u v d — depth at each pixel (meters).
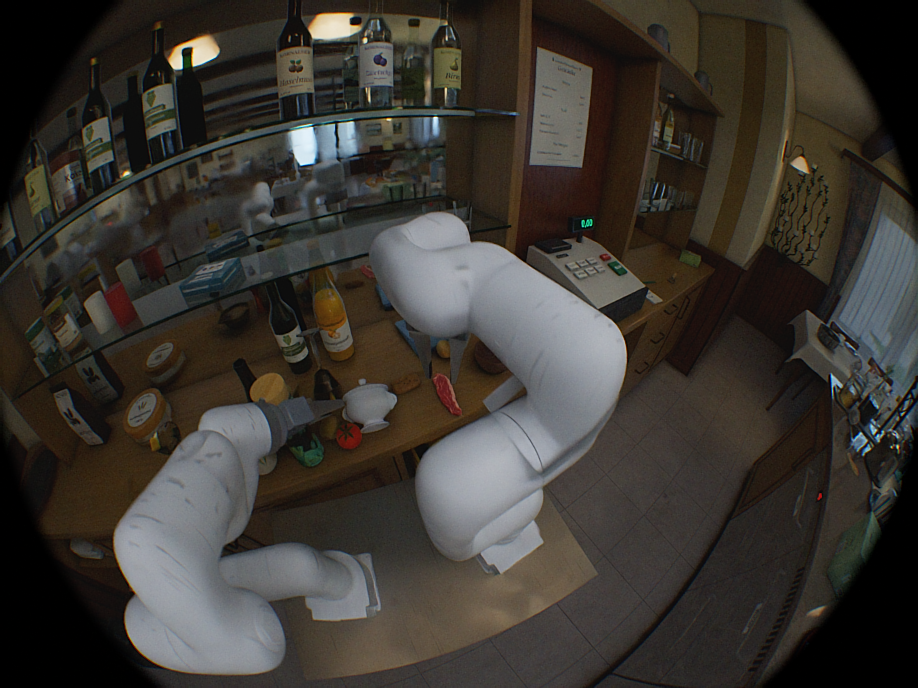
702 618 0.426
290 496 0.550
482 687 0.558
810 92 0.654
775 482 0.705
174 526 0.095
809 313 1.421
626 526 1.112
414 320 0.249
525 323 0.197
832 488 0.293
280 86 0.369
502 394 0.242
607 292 0.913
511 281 0.221
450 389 0.725
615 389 0.179
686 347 1.880
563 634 0.732
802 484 0.484
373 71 0.431
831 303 1.373
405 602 0.400
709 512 1.055
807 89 0.656
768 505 0.638
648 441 1.506
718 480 1.197
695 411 1.644
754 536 0.571
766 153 0.914
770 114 0.765
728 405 1.643
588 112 0.881
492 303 0.221
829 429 0.474
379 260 0.289
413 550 0.492
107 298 0.322
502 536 0.323
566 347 0.172
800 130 1.179
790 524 0.403
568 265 0.952
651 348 1.443
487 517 0.185
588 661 0.600
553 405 0.187
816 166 1.128
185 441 0.183
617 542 1.053
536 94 0.753
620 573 0.922
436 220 0.319
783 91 0.601
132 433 0.421
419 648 0.322
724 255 1.436
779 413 1.476
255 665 0.073
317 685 0.477
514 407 0.236
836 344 0.951
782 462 0.764
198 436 0.196
